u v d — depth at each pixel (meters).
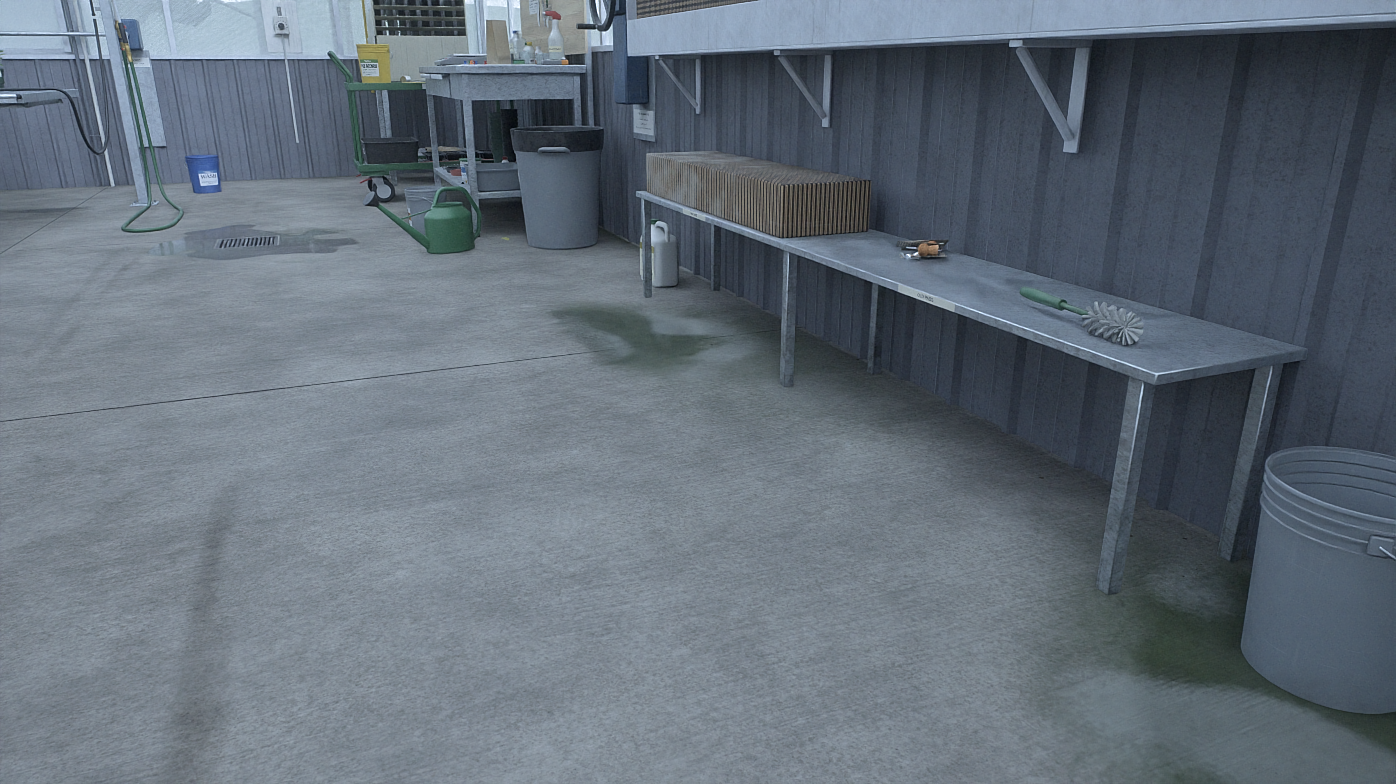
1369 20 1.235
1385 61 1.421
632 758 1.227
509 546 1.775
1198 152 1.739
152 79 7.286
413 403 2.540
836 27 2.437
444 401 2.555
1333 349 1.551
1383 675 1.280
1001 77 2.199
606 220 5.300
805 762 1.219
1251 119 1.634
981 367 2.402
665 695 1.351
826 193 2.605
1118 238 1.937
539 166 4.555
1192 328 1.685
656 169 3.442
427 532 1.830
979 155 2.295
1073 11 1.697
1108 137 1.929
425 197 4.903
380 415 2.453
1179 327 1.691
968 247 2.372
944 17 2.032
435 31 7.499
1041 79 1.895
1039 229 2.143
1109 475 2.044
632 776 1.196
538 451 2.217
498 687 1.369
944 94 2.396
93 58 7.106
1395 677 1.281
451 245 4.616
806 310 3.237
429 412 2.473
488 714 1.312
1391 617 1.245
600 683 1.378
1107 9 1.626
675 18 3.439
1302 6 1.314
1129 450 1.517
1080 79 1.939
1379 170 1.449
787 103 3.177
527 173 4.608
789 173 2.824
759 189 2.674
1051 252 2.120
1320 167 1.533
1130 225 1.905
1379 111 1.438
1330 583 1.267
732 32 3.012
